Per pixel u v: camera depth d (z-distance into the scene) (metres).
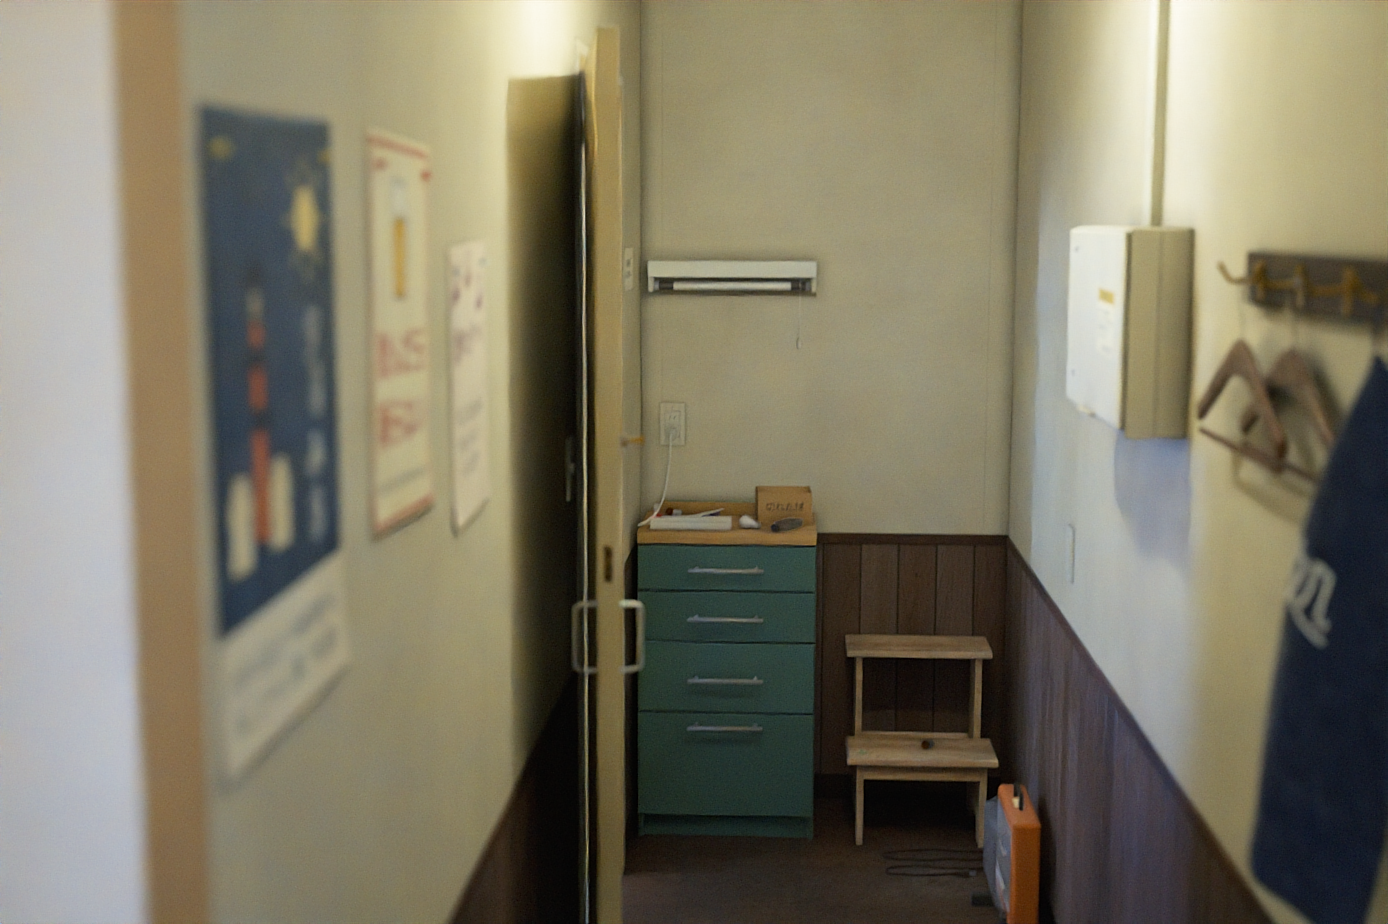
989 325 4.944
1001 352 4.952
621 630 4.455
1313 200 2.104
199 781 1.284
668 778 4.783
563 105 3.269
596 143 2.718
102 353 1.132
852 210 4.923
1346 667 1.784
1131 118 3.245
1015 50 4.841
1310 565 1.789
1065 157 4.028
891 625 5.072
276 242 1.456
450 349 2.201
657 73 4.903
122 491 1.143
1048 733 4.198
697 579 4.706
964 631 5.063
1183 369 2.755
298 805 1.545
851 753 4.751
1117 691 3.324
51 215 1.122
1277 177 2.261
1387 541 1.751
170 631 1.221
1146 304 2.745
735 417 5.018
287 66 1.488
